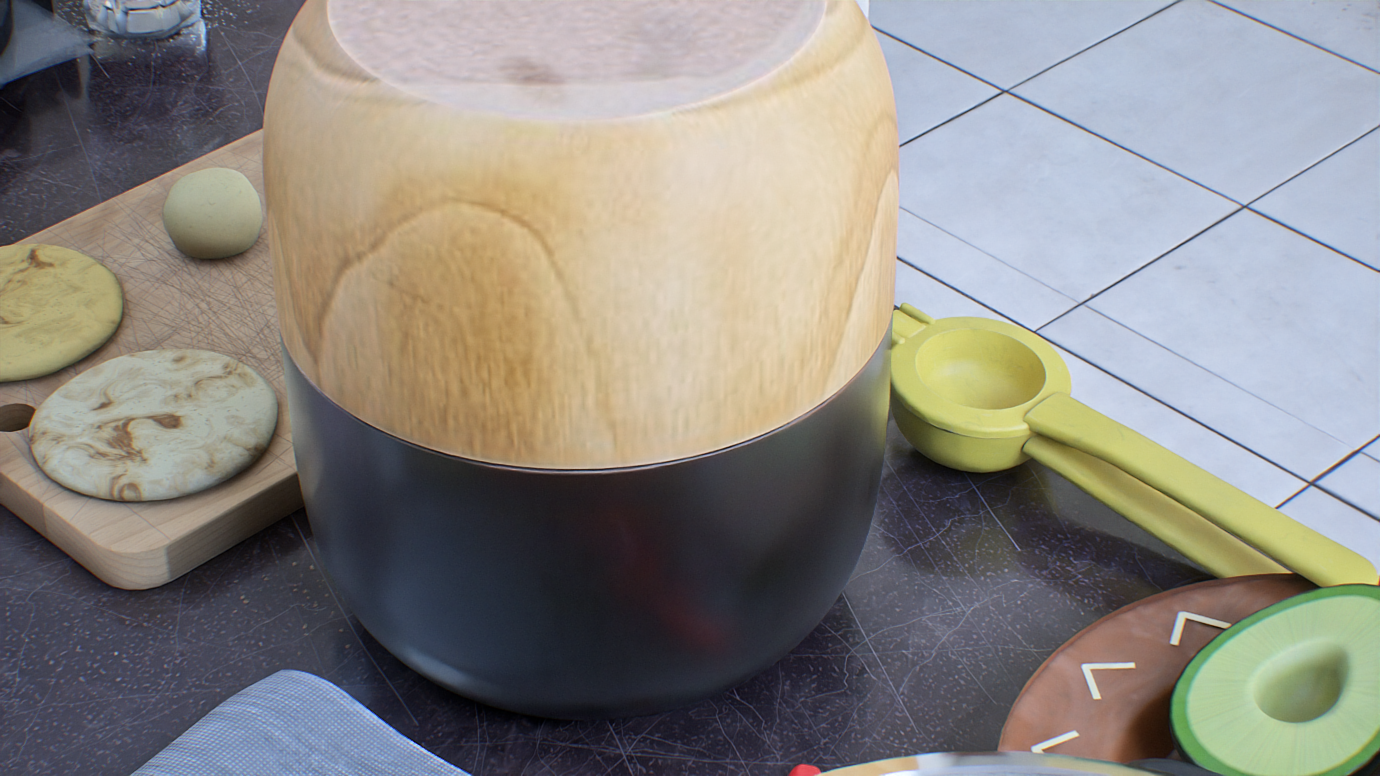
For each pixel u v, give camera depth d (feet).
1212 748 2.858
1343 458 8.063
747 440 2.776
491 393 2.692
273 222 2.817
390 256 2.655
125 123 4.079
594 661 2.890
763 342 2.713
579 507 2.762
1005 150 9.444
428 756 2.973
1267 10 10.229
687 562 2.827
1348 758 2.831
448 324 2.661
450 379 2.698
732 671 2.973
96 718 3.053
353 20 2.757
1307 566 3.093
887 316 2.915
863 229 2.767
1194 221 9.078
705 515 2.800
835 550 2.972
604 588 2.825
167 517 3.241
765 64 2.682
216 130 4.061
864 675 3.102
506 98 2.632
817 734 3.026
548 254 2.604
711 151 2.617
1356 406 8.260
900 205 9.167
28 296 3.558
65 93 4.150
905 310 3.447
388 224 2.644
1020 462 3.350
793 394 2.778
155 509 3.253
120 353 3.507
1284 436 8.142
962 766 2.340
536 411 2.695
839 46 2.749
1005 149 9.449
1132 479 3.284
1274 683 2.948
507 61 2.689
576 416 2.696
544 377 2.671
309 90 2.721
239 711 3.010
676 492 2.770
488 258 2.614
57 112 4.105
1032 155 9.417
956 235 9.019
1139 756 2.935
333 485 2.906
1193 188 9.241
